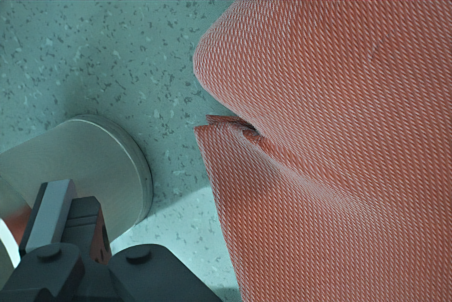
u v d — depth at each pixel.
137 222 0.498
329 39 0.361
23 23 0.501
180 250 0.500
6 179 0.441
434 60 0.351
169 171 0.485
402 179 0.392
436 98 0.363
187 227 0.492
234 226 0.457
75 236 0.243
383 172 0.393
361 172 0.397
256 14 0.381
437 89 0.360
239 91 0.398
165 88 0.468
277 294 0.461
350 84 0.368
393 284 0.424
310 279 0.450
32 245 0.233
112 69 0.481
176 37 0.455
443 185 0.387
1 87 0.525
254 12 0.382
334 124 0.385
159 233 0.503
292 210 0.441
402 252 0.413
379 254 0.422
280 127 0.401
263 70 0.383
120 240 0.519
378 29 0.351
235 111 0.411
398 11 0.344
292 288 0.456
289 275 0.455
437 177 0.386
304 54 0.368
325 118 0.384
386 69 0.359
